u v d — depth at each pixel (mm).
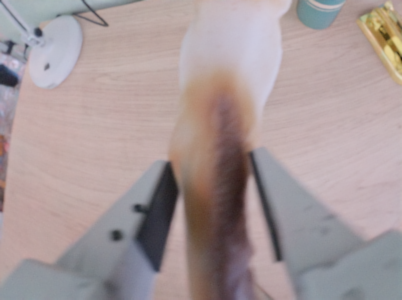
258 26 83
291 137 247
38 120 290
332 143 229
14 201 166
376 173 183
